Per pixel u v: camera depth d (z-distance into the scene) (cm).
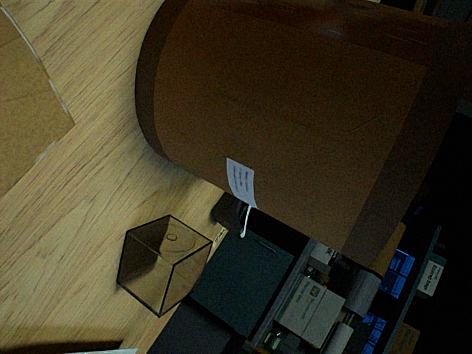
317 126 20.2
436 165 857.3
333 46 20.2
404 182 18.3
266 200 26.0
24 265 25.5
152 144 31.9
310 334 183.2
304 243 259.8
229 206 52.9
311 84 20.3
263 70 21.7
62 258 29.1
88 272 33.3
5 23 10.2
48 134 13.5
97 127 26.3
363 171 19.4
